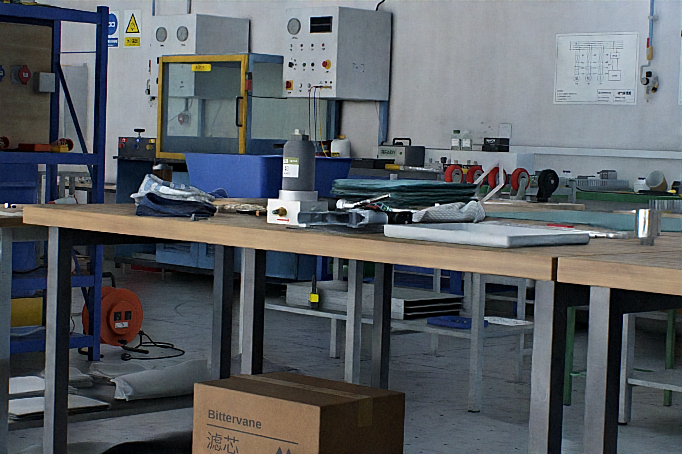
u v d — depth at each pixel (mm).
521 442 5294
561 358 2532
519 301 6584
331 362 7045
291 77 10000
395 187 4167
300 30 9934
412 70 9950
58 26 6976
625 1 8789
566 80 9086
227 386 3510
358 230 2927
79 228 3343
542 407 2526
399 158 9423
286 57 10031
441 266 2610
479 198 6381
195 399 3552
